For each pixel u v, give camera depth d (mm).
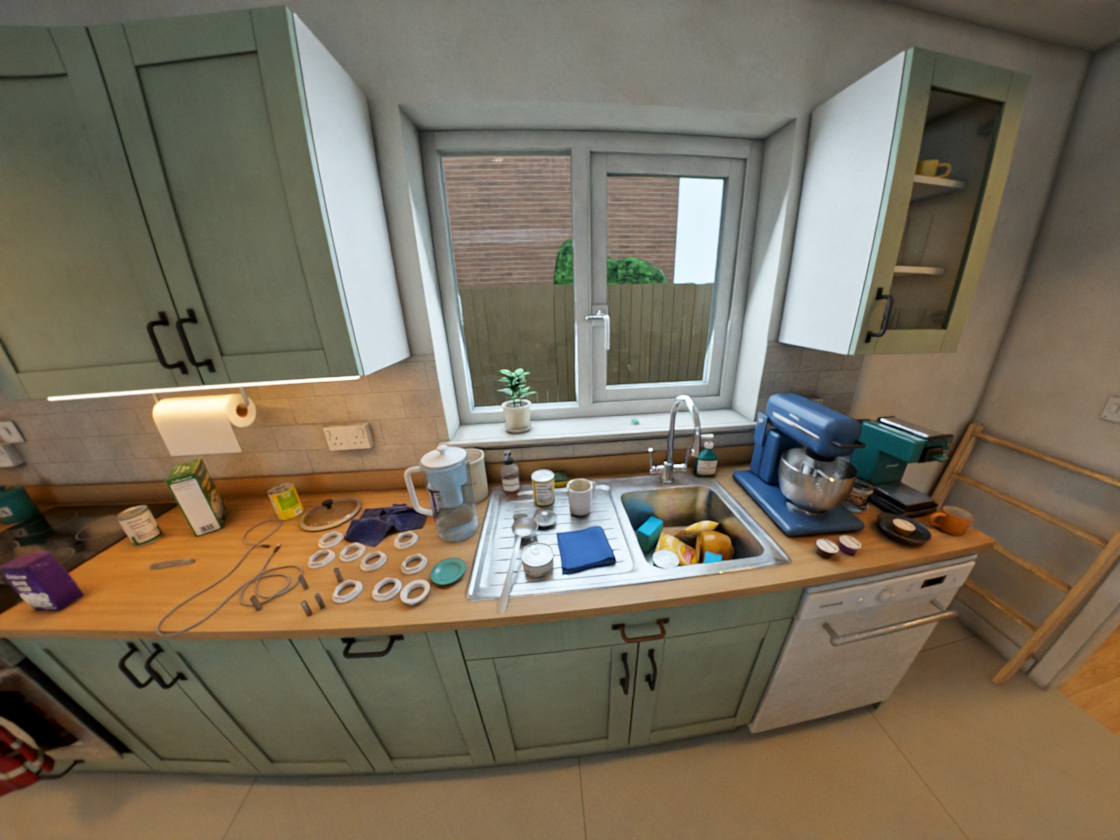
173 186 575
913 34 844
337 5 714
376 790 984
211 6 677
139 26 473
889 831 824
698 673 896
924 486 1520
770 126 969
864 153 761
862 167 772
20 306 605
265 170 589
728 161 1087
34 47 462
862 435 1031
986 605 1342
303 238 635
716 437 1273
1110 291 932
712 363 1351
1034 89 919
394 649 737
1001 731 1007
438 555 872
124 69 491
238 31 498
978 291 1172
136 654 671
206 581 766
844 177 827
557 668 819
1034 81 910
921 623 814
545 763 1071
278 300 677
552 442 1216
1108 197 909
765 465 1095
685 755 1076
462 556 868
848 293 857
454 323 1179
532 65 810
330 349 719
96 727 761
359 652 731
